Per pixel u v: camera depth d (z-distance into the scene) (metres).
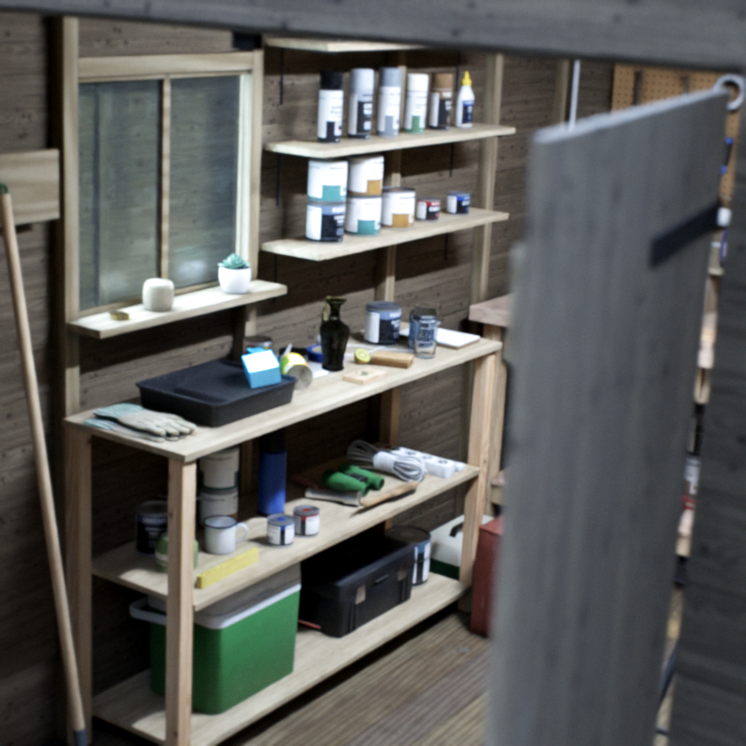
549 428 1.149
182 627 3.522
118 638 4.004
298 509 3.998
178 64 3.682
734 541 1.698
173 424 3.514
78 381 3.614
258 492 4.108
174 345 3.953
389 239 4.268
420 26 1.800
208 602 3.579
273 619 3.939
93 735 3.895
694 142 1.457
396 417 4.797
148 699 3.896
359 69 4.157
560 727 1.341
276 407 3.759
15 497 3.579
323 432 4.626
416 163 4.759
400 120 4.552
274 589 3.893
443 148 4.876
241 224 4.053
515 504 1.108
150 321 3.622
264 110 4.068
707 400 1.682
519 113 5.250
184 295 3.880
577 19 1.680
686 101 1.401
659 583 1.660
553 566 1.227
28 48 3.332
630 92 5.239
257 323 4.234
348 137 4.199
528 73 5.246
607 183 1.188
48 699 3.821
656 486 1.558
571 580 1.290
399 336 4.442
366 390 3.959
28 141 3.387
